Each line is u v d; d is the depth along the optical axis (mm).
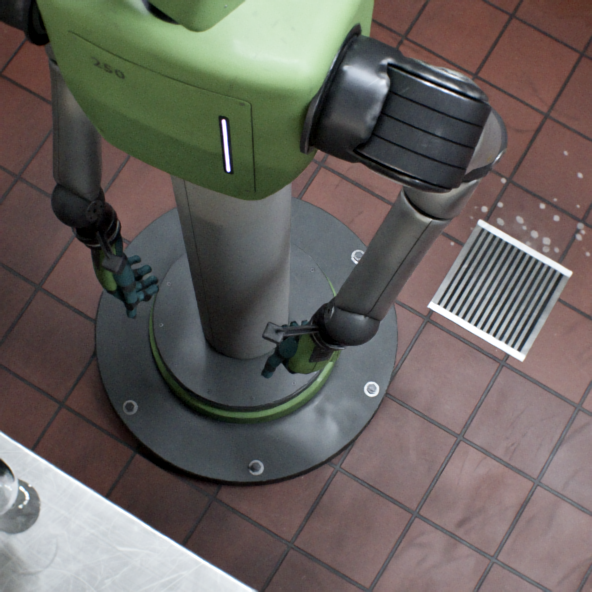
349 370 2337
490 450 2347
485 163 1444
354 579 2279
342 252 2399
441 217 1564
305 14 1104
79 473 2327
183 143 1262
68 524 1359
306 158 1247
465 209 2478
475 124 1139
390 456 2342
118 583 1342
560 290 2430
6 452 1380
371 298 1669
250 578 2278
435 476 2333
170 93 1160
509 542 2300
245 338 2115
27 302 2417
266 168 1264
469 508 2317
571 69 2566
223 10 969
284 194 1620
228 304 1936
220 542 2295
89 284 2428
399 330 2409
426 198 1548
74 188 1731
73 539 1355
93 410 2361
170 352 2246
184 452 2292
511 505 2319
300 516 2310
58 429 2350
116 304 2367
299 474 2305
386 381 2331
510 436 2354
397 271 1637
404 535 2302
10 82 2545
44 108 2530
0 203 2472
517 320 2415
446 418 2363
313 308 2270
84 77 1230
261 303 1955
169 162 1328
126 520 1361
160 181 2488
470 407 2369
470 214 2475
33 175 2489
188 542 2295
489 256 2449
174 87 1144
